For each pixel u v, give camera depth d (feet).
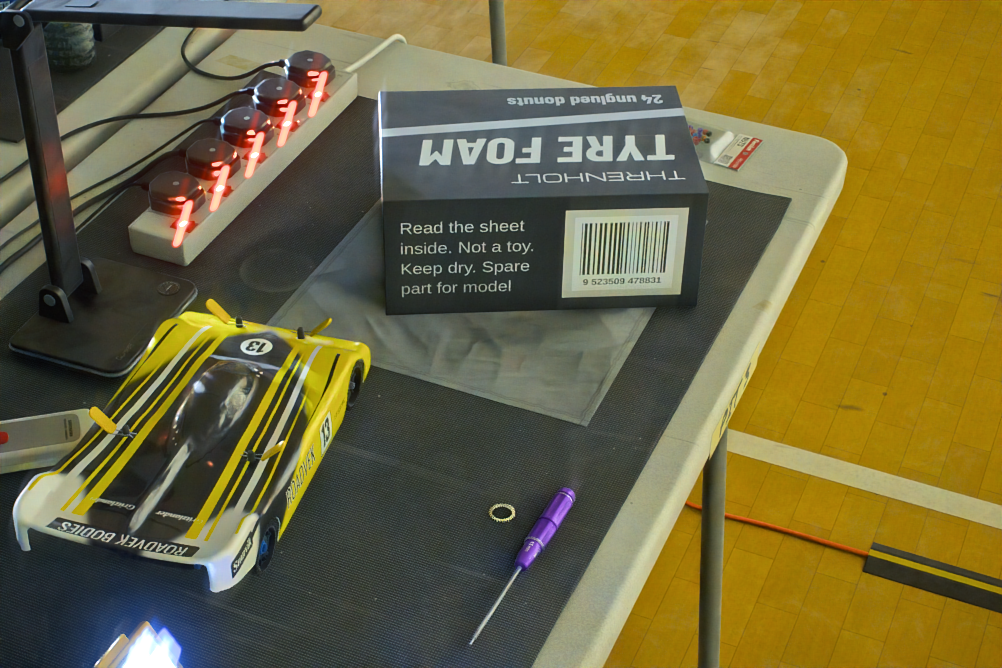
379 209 5.786
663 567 7.878
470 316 5.319
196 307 5.333
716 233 5.716
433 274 5.227
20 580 4.394
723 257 5.606
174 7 4.454
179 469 4.241
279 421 4.410
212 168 5.693
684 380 5.092
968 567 7.917
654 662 7.421
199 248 5.530
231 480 4.216
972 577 7.821
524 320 5.309
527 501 4.665
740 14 12.294
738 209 5.834
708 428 4.952
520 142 5.328
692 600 7.717
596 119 5.448
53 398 4.971
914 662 7.450
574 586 4.411
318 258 5.556
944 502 8.258
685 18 12.227
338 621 4.303
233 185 5.687
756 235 5.711
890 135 10.992
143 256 5.546
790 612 7.670
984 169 10.686
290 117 6.045
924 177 10.598
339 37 6.787
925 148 10.872
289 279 5.461
